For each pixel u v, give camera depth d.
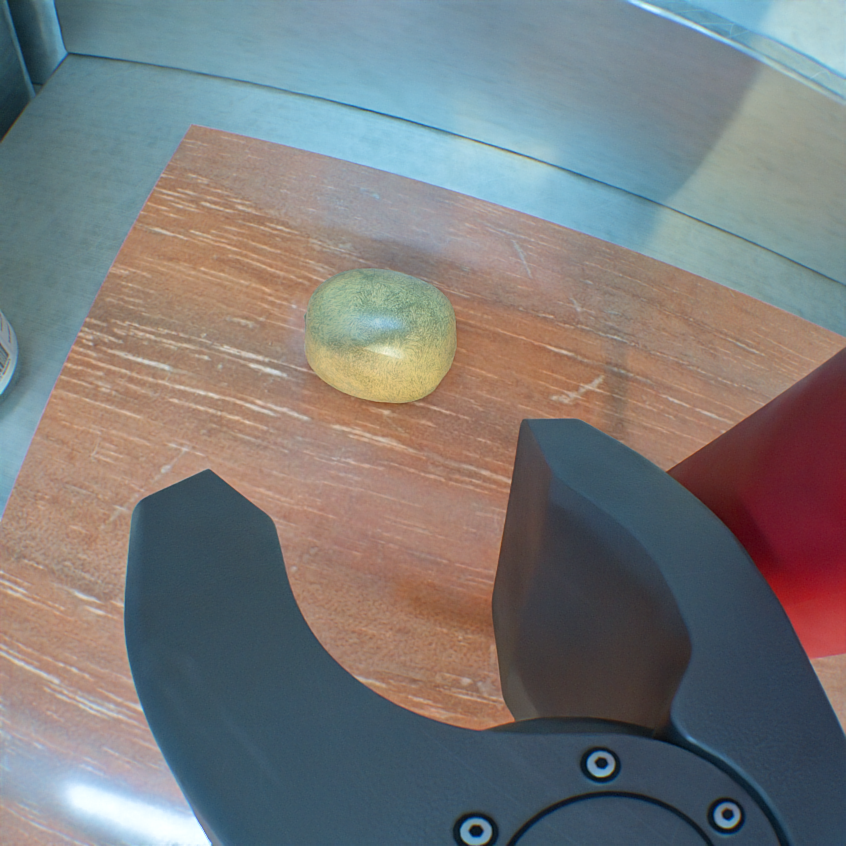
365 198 0.283
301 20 0.263
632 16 0.224
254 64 0.291
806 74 0.221
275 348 0.252
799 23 0.218
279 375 0.249
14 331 0.242
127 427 0.233
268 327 0.255
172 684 0.080
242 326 0.254
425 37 0.259
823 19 0.212
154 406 0.238
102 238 0.262
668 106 0.257
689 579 0.095
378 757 0.072
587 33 0.237
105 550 0.217
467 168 0.300
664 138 0.273
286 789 0.068
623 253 0.292
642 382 0.270
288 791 0.068
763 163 0.266
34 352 0.240
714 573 0.096
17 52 0.285
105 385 0.238
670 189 0.298
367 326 0.210
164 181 0.273
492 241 0.284
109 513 0.222
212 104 0.296
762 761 0.070
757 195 0.283
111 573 0.214
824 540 0.094
